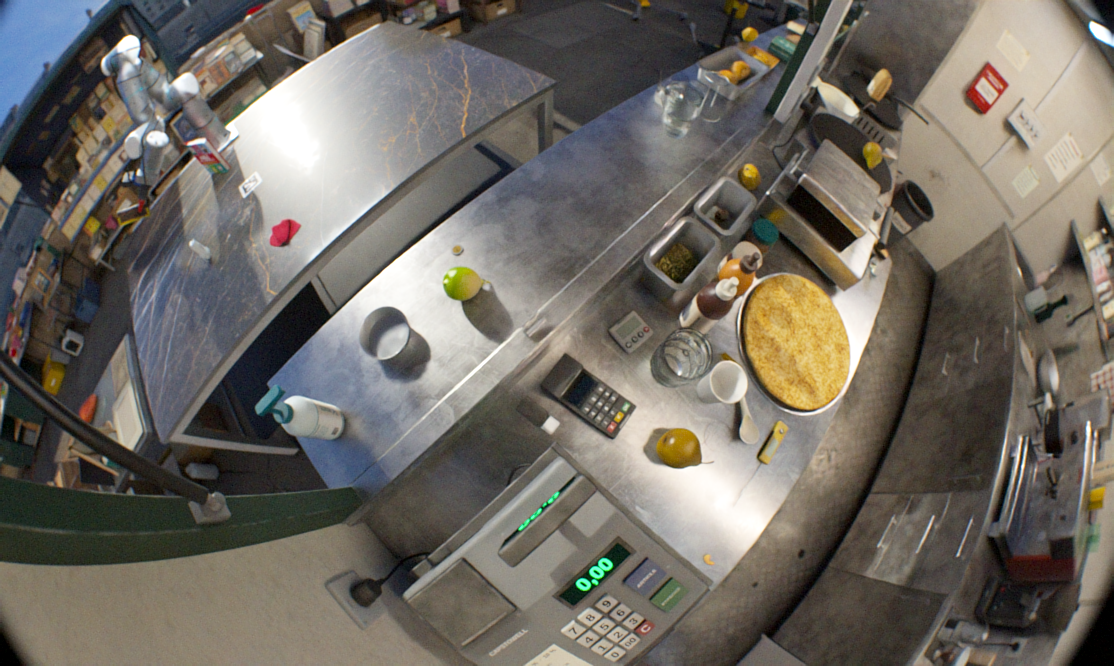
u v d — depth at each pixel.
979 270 1.171
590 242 0.727
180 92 0.789
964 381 0.985
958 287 1.358
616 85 2.399
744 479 0.620
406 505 0.610
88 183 1.307
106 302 1.793
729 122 0.889
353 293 1.508
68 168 1.153
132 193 1.738
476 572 0.408
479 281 0.658
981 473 0.606
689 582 0.440
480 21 2.898
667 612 0.419
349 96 1.189
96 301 1.751
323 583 0.354
